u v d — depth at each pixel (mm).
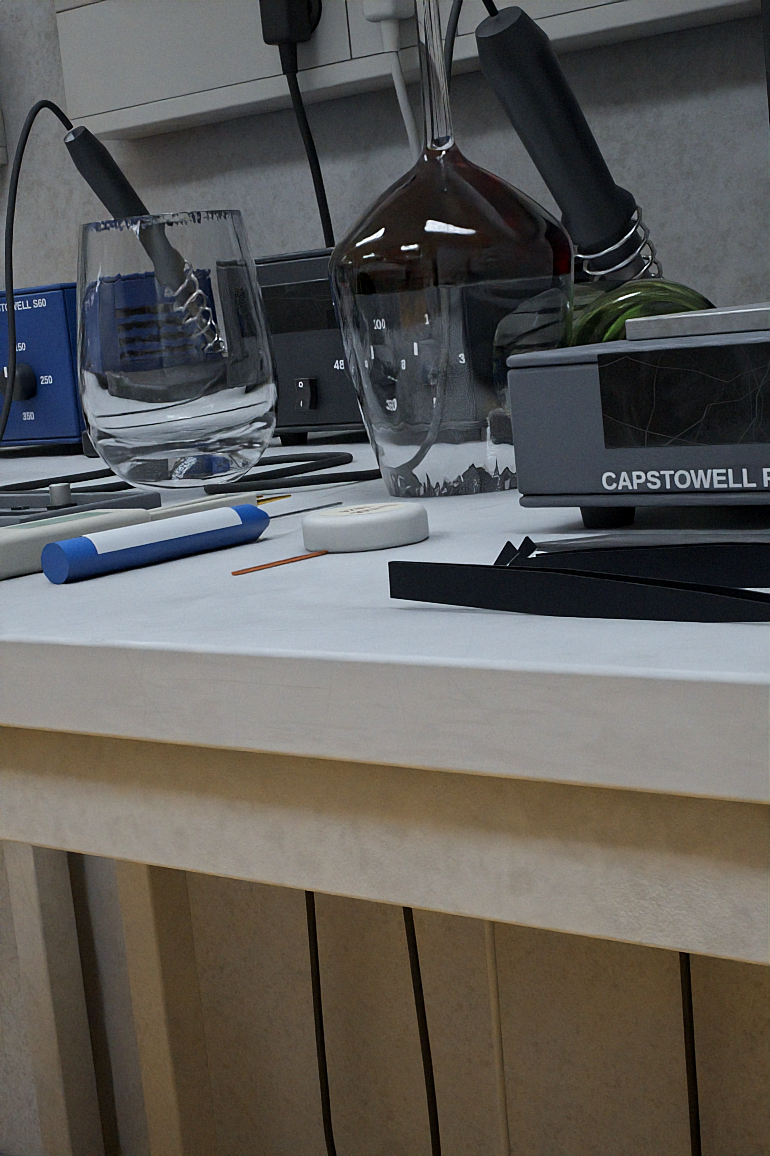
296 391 1100
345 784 450
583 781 380
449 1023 1456
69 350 1223
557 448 578
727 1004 1288
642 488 561
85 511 715
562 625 423
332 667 419
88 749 509
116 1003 1714
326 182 1393
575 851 410
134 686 463
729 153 1179
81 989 1700
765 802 354
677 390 547
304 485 815
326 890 461
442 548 578
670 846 393
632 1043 1346
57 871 1677
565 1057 1387
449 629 433
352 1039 1527
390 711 410
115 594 548
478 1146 1458
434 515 672
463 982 1439
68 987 1688
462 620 443
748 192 1176
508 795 419
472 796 426
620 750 373
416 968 1391
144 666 459
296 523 691
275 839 469
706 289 1206
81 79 1452
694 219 1203
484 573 448
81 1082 1701
